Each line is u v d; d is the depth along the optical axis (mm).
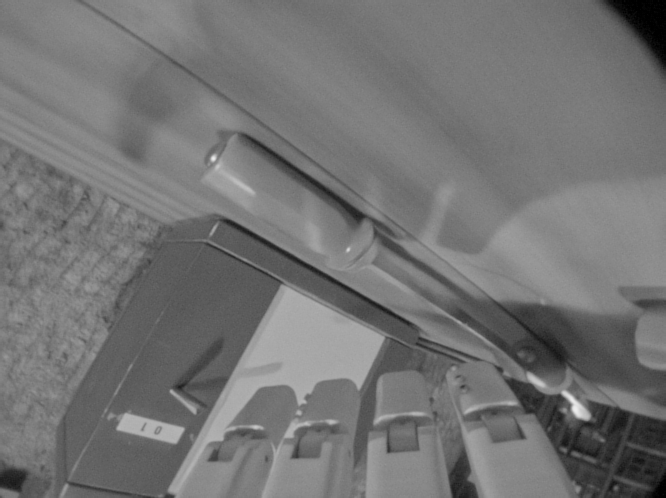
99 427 211
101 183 314
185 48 89
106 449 214
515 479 57
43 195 335
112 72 116
